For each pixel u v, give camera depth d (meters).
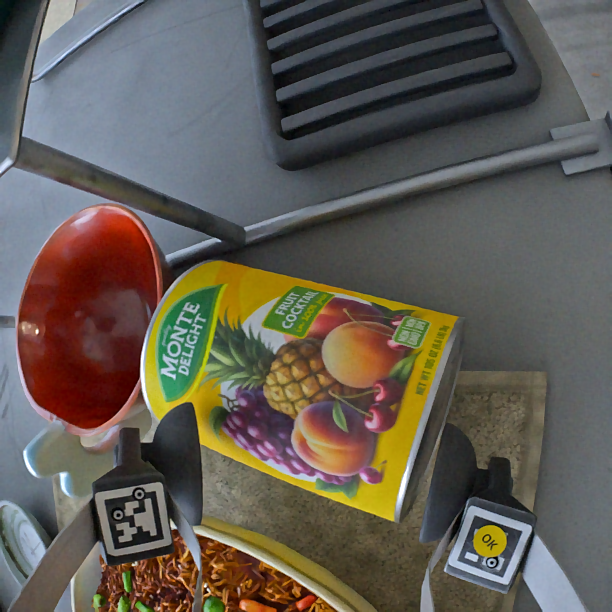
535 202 0.189
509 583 0.093
